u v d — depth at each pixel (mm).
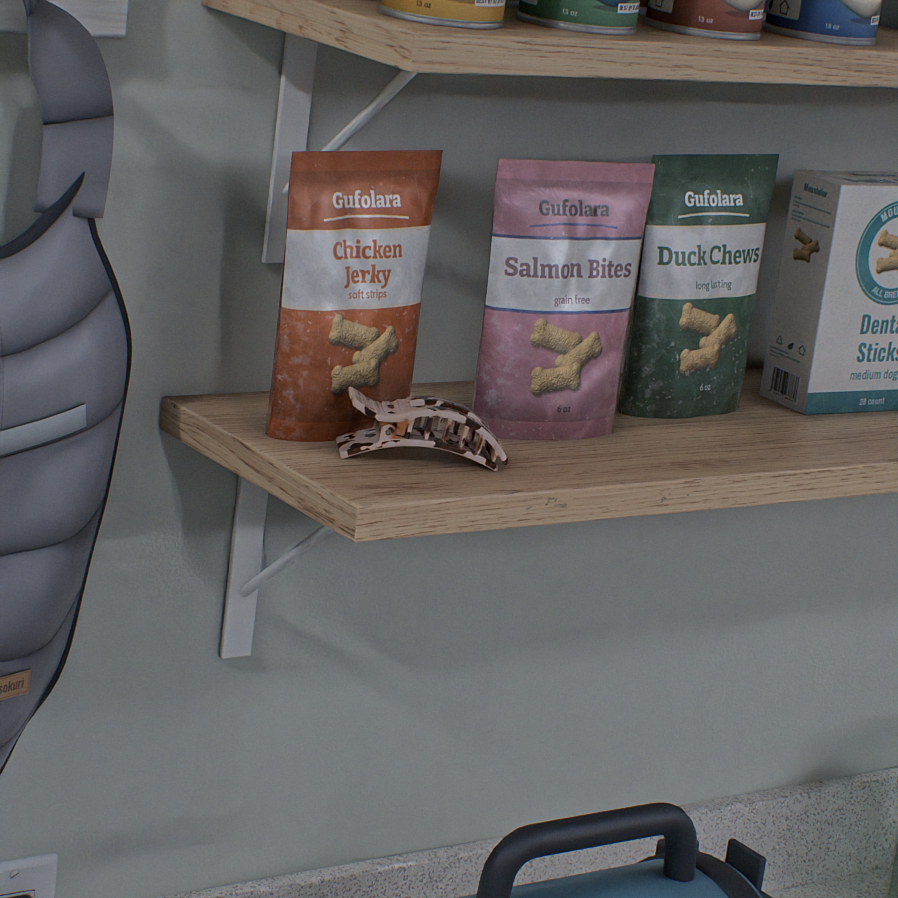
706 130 2027
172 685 1889
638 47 1643
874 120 2126
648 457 1814
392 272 1756
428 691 2029
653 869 1811
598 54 1626
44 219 1652
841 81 1749
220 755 1932
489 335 1795
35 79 1625
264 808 1970
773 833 2273
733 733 2238
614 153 1981
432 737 2045
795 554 2218
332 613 1954
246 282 1827
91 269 1686
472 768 2078
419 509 1649
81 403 1687
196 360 1822
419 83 1862
